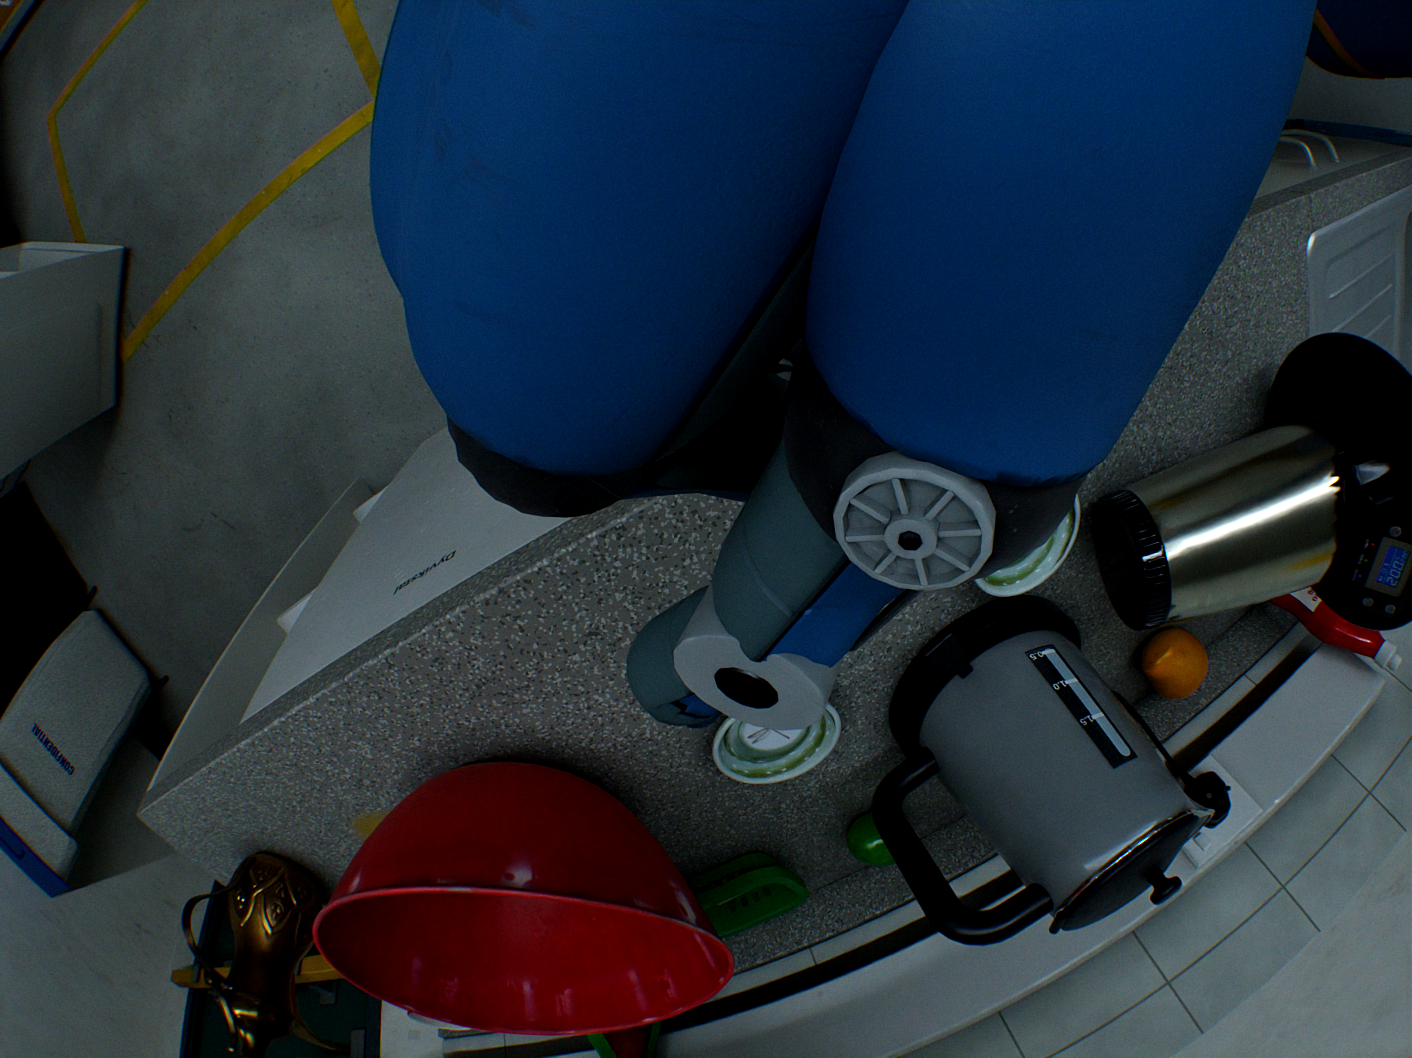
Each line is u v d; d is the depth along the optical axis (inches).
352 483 40.74
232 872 14.04
